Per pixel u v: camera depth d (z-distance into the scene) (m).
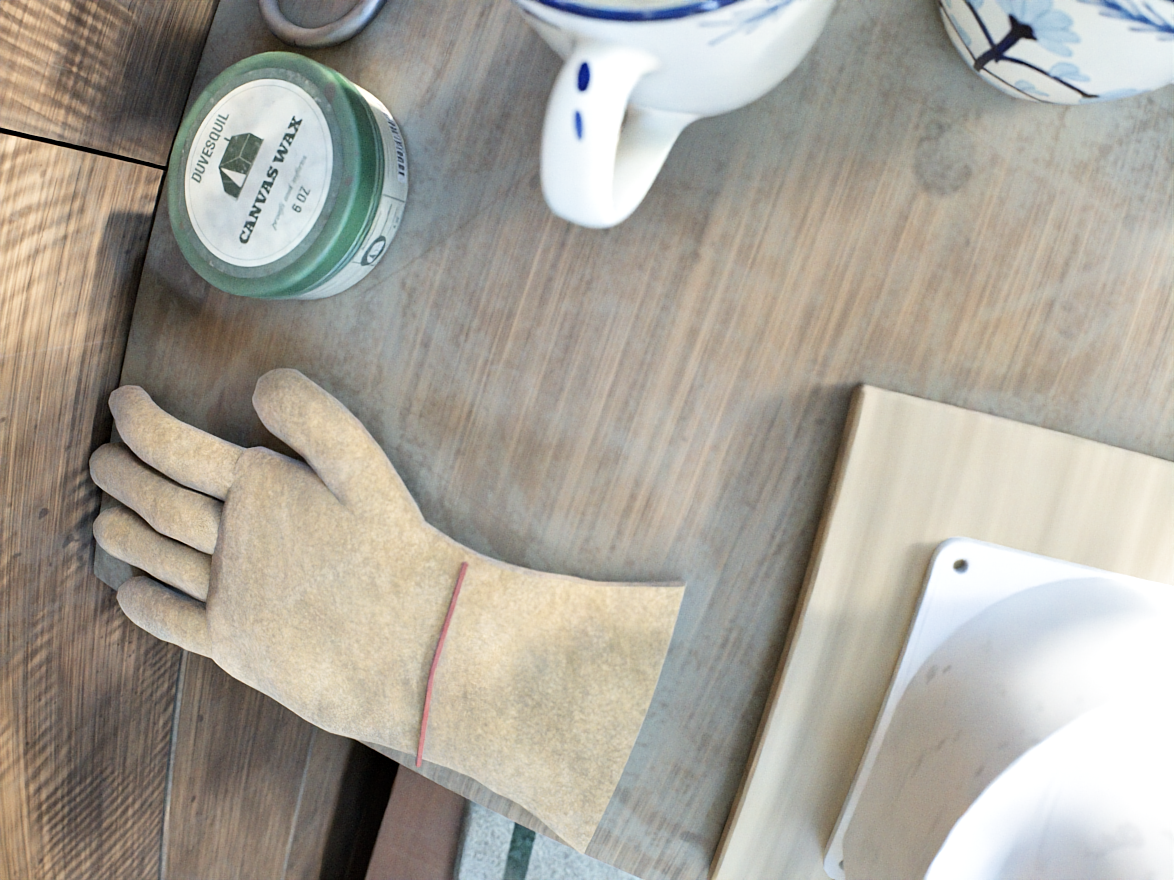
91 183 0.250
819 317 0.224
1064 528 0.196
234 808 0.560
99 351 0.287
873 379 0.222
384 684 0.255
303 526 0.251
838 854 0.219
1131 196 0.194
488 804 0.276
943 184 0.209
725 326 0.232
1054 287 0.204
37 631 0.297
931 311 0.215
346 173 0.220
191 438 0.268
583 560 0.253
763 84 0.174
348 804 0.873
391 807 0.737
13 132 0.232
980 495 0.201
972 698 0.169
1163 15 0.105
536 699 0.244
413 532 0.248
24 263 0.234
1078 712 0.133
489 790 0.275
